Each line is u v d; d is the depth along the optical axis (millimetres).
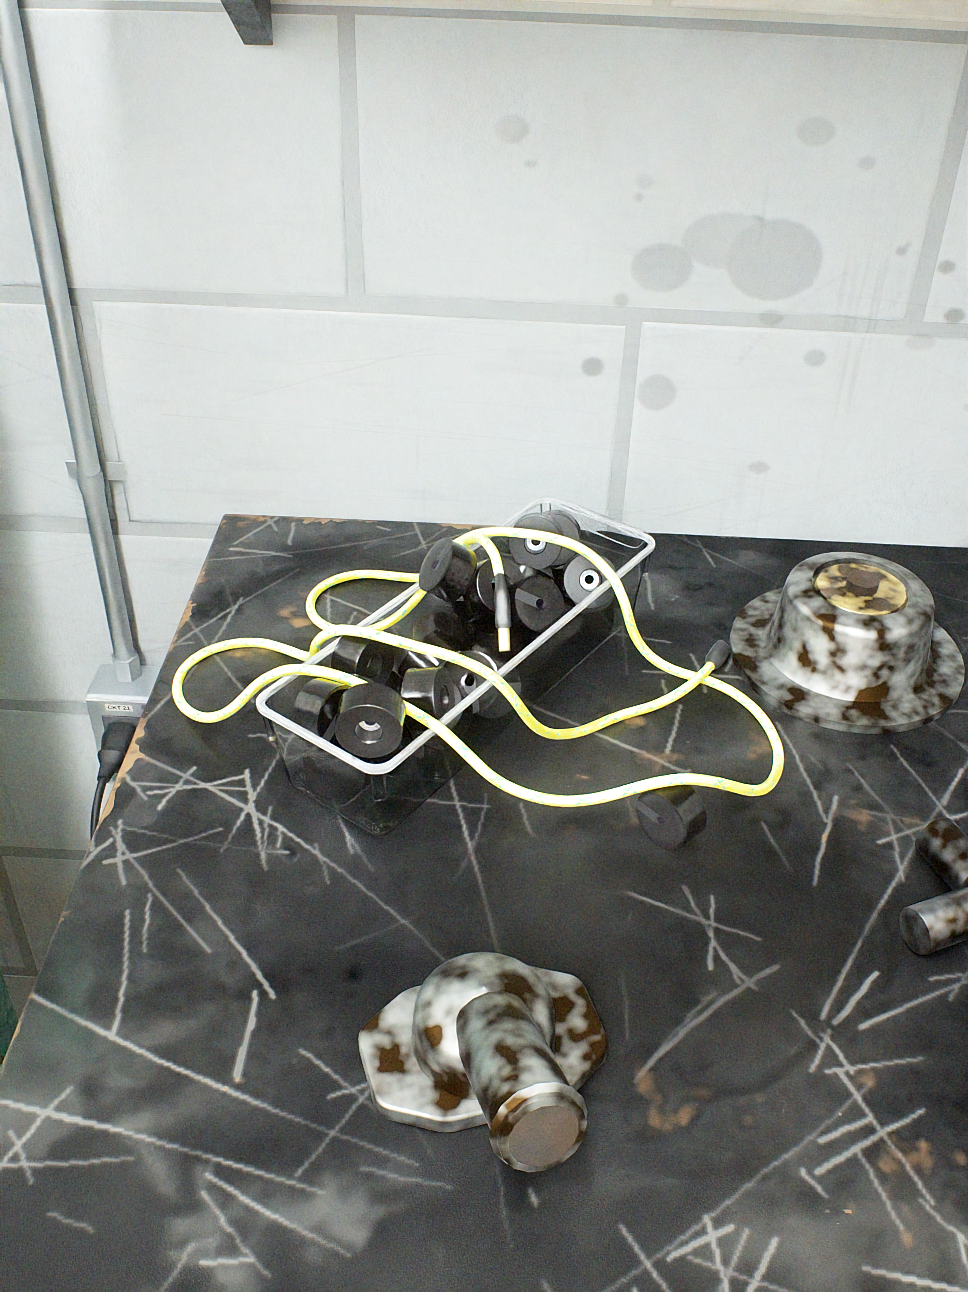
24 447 1013
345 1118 603
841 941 695
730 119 833
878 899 719
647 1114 608
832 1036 645
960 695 867
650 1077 624
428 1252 552
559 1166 586
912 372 935
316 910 705
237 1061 626
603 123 839
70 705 1181
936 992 668
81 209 891
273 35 815
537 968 662
